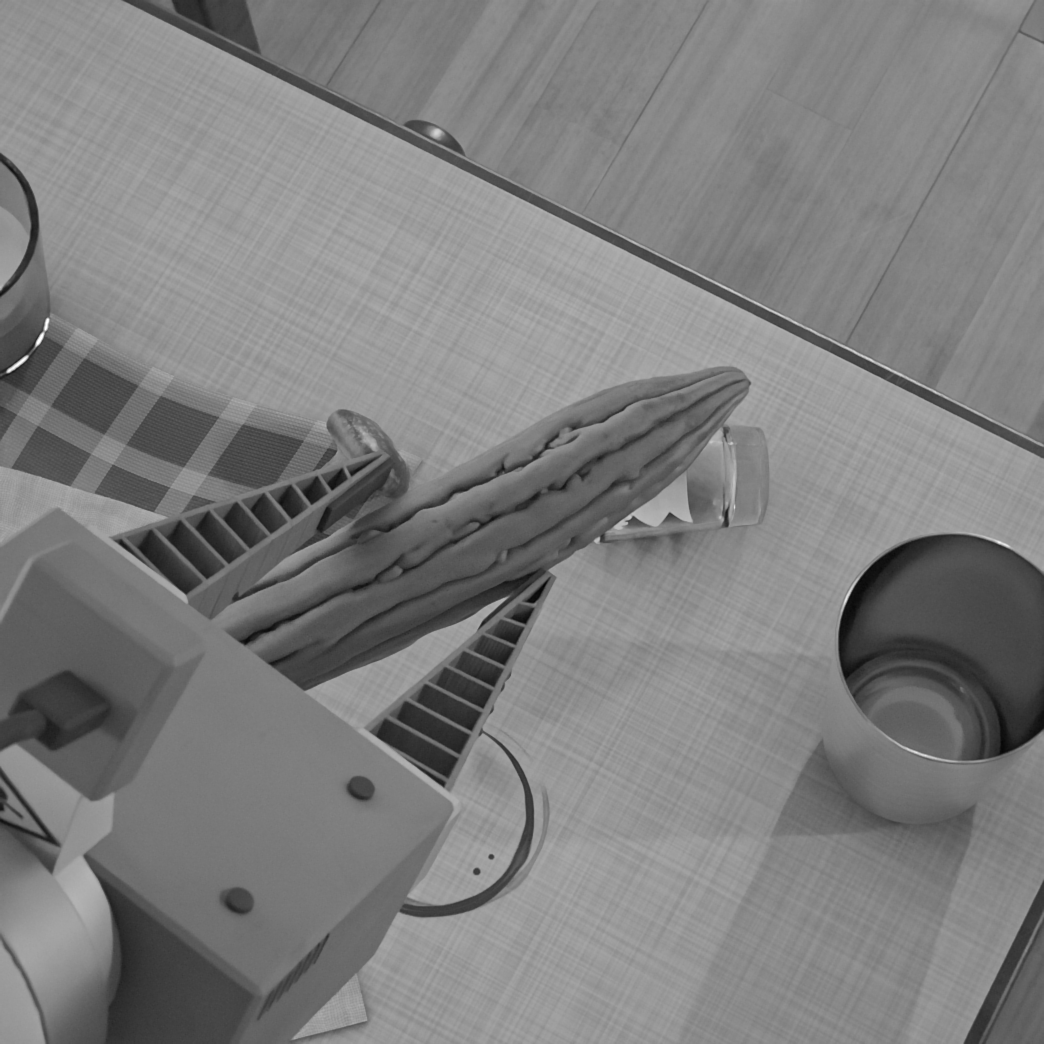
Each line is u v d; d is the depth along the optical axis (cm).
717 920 104.9
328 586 77.8
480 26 200.9
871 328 193.7
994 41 200.9
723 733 107.2
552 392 111.6
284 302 112.8
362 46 200.2
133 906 62.1
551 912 104.9
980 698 106.7
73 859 61.8
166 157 114.8
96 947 61.9
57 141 114.9
